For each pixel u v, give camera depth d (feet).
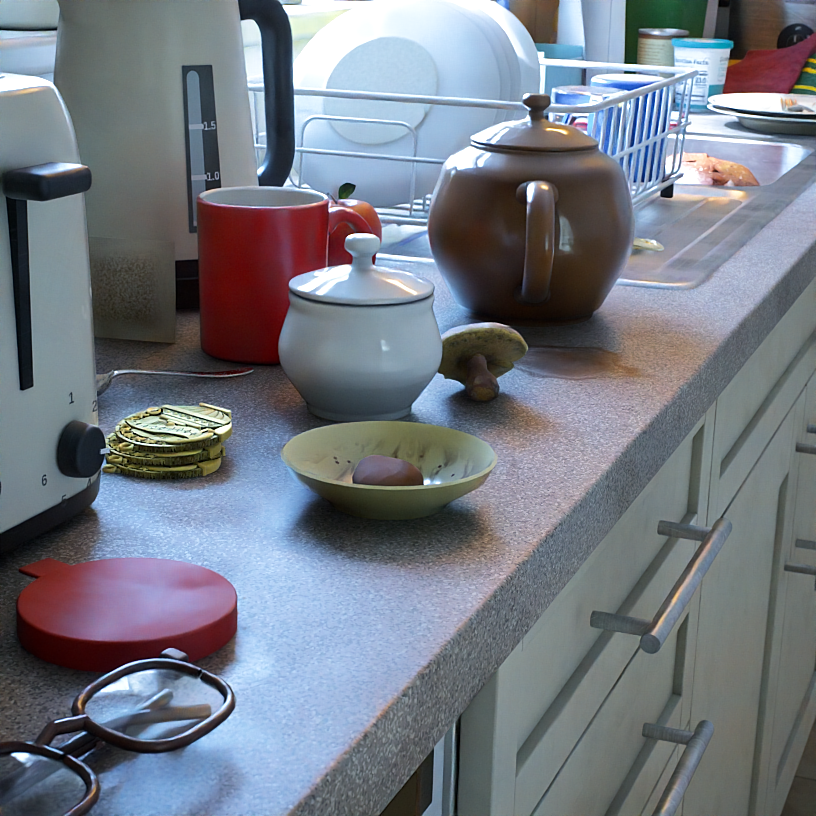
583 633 3.125
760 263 4.406
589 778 3.336
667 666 3.977
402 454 2.651
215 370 3.232
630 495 2.894
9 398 2.196
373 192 4.602
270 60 4.073
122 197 3.653
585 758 3.162
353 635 2.065
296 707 1.873
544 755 2.861
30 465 2.257
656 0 8.231
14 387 2.204
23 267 2.176
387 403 2.900
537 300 3.476
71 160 2.289
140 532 2.384
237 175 3.764
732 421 4.402
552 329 3.631
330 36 4.779
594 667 3.133
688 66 7.817
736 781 5.393
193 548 2.330
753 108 7.520
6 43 4.256
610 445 2.841
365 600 2.171
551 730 2.884
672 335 3.609
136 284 3.393
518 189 3.490
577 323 3.684
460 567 2.291
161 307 3.407
